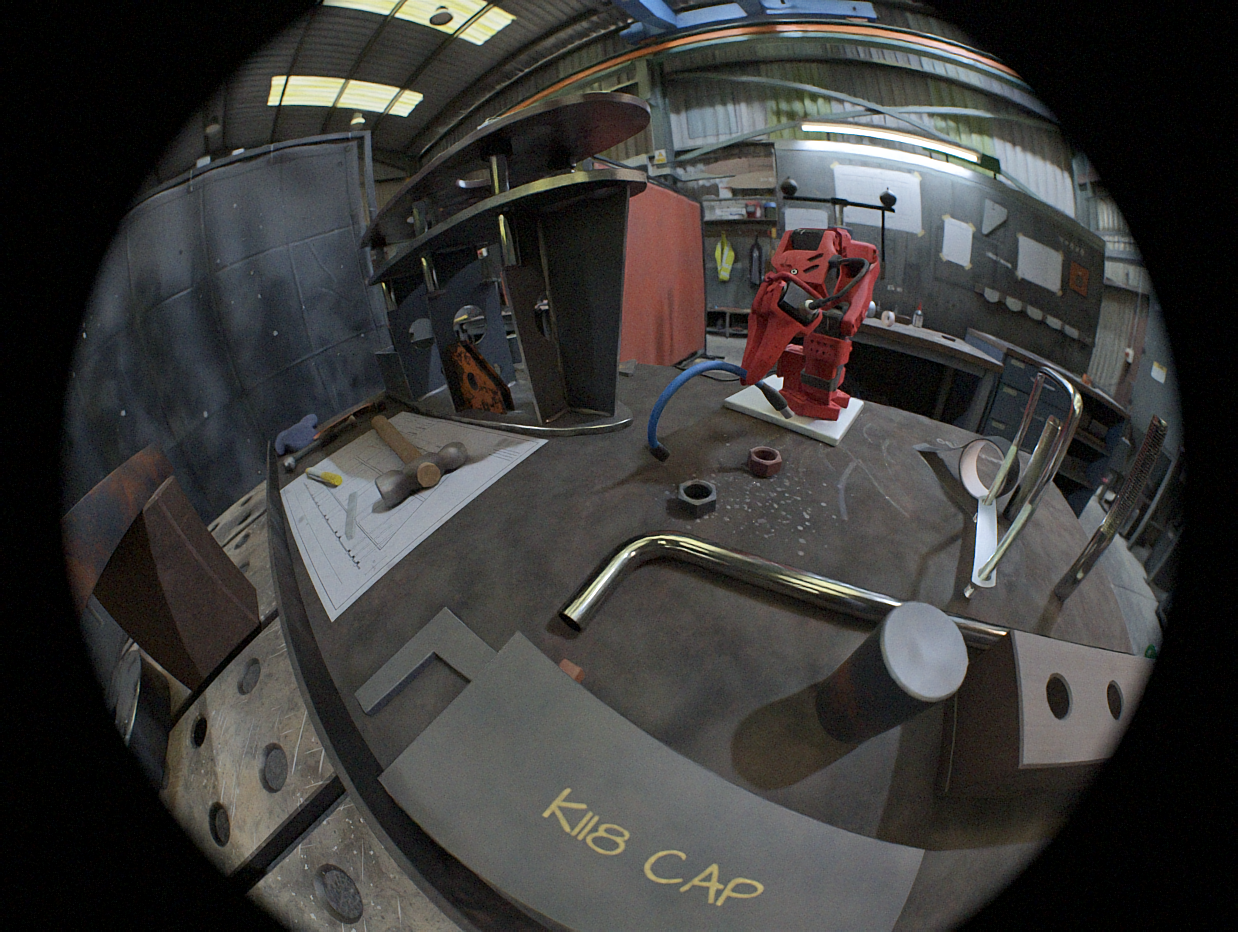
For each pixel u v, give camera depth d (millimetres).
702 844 70
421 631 170
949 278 1145
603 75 2461
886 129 741
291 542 254
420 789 85
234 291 367
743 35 1304
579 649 169
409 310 497
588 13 1587
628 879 59
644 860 66
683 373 243
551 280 330
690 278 2571
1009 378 862
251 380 508
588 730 117
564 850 70
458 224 257
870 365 1819
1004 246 734
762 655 153
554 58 2723
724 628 171
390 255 3733
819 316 214
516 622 186
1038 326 805
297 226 456
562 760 105
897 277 1382
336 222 561
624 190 230
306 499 329
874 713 81
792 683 136
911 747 84
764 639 161
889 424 355
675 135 3333
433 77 2535
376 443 450
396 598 200
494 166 213
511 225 258
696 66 2204
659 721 131
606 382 373
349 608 189
